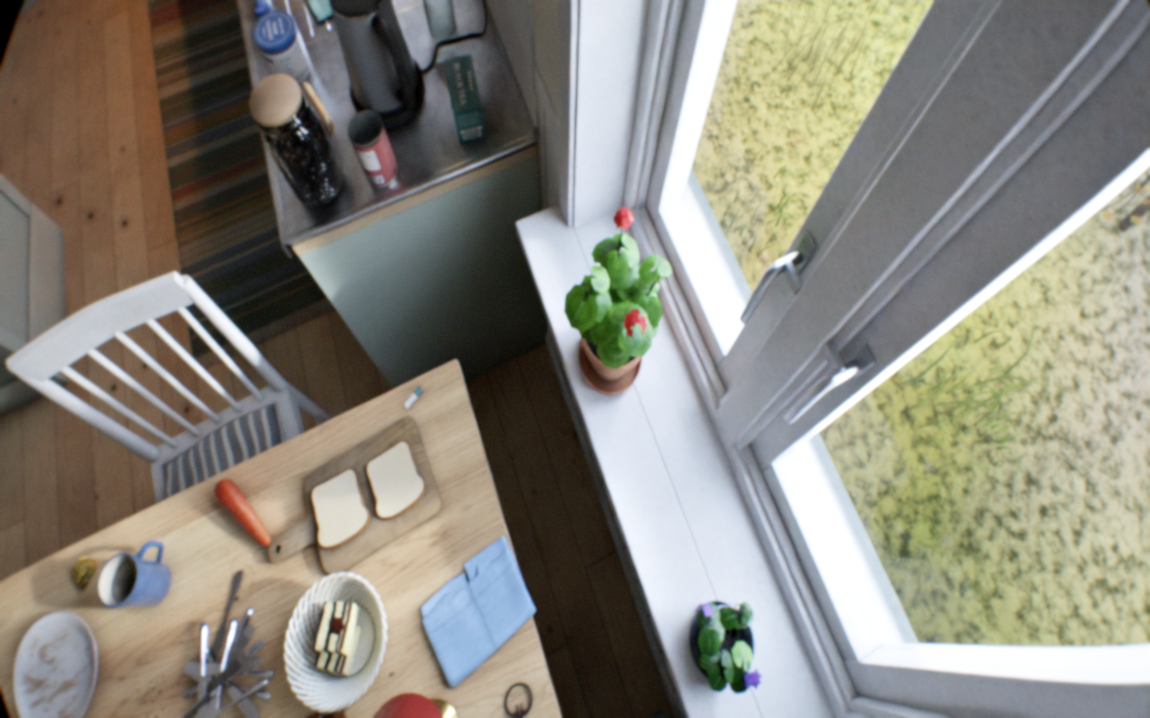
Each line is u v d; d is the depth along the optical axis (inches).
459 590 40.39
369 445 43.13
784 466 34.77
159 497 53.12
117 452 72.11
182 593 39.74
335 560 40.28
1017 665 20.94
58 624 38.19
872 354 22.78
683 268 39.34
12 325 67.56
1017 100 13.38
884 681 29.22
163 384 75.38
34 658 37.47
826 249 22.66
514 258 59.07
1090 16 11.32
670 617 35.10
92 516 69.35
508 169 47.93
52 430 72.64
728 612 31.83
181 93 91.46
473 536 41.95
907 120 17.11
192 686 37.85
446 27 50.59
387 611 39.99
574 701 65.08
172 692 37.67
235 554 40.77
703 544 36.64
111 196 84.76
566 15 29.49
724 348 37.21
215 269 81.12
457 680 38.17
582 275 42.77
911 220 17.55
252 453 53.72
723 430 37.83
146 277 80.51
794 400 29.94
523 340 75.54
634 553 36.28
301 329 78.85
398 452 42.53
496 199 50.26
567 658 66.55
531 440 75.03
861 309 21.66
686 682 33.92
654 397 39.81
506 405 76.47
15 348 66.77
